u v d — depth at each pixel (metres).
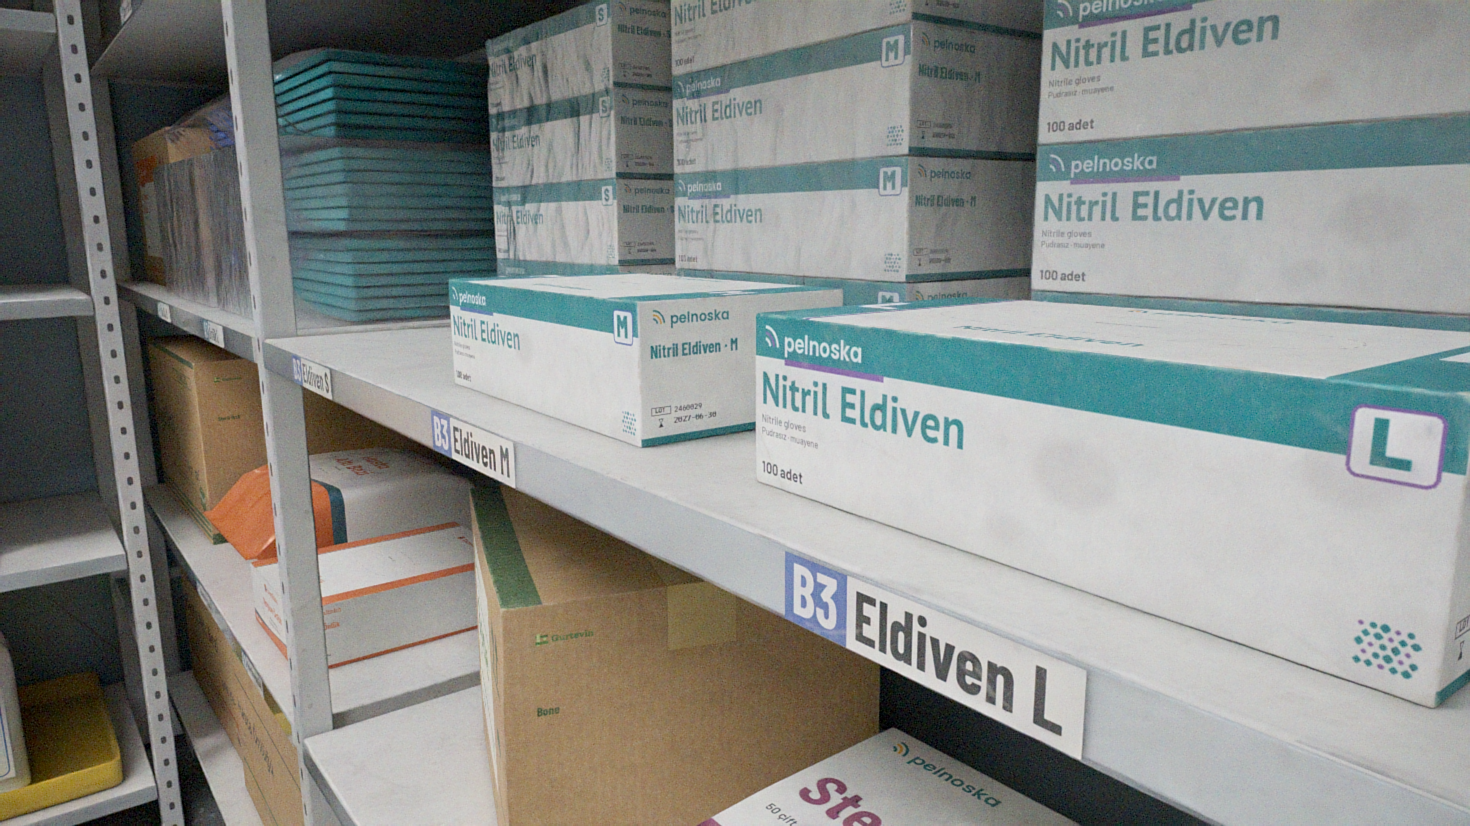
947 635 0.252
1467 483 0.188
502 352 0.541
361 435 1.597
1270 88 0.364
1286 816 0.190
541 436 0.457
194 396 1.451
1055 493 0.264
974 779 0.476
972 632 0.246
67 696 1.797
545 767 0.644
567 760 0.648
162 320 1.842
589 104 0.755
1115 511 0.250
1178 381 0.232
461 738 0.922
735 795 0.693
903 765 0.489
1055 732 0.229
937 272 0.529
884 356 0.310
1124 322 0.318
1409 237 0.335
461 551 1.220
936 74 0.507
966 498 0.290
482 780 0.852
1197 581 0.234
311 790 0.938
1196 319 0.326
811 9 0.549
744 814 0.450
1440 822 0.169
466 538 1.270
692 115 0.655
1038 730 0.233
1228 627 0.229
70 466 1.786
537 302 0.497
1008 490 0.277
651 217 0.761
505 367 0.540
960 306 0.381
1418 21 0.326
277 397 0.868
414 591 1.114
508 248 0.901
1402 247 0.337
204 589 1.316
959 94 0.519
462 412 0.516
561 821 0.654
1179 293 0.400
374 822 0.793
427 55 1.507
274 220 0.845
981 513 0.286
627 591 0.642
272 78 0.830
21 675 1.787
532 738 0.637
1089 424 0.253
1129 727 0.215
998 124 0.541
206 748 1.628
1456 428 0.188
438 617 1.136
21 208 1.688
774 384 0.357
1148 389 0.239
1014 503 0.276
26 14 1.292
